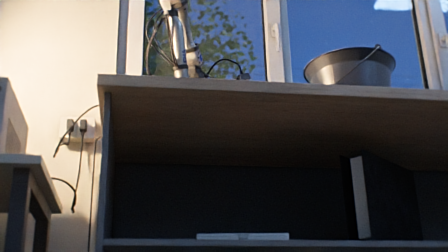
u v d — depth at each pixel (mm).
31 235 1948
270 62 2366
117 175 2062
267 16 2447
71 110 2133
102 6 2315
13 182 1440
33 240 1783
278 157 2070
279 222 2087
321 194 2150
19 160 1432
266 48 2418
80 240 1966
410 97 1642
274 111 1698
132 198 2039
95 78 2195
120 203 2027
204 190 2089
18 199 1426
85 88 2174
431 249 1560
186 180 2093
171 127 1791
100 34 2267
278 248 1496
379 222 1662
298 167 2177
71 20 2271
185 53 1955
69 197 2014
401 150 2032
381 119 1772
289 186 2143
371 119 1770
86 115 2135
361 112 1719
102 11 2307
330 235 2097
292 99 1624
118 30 2343
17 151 1749
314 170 2182
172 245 1431
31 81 2152
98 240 1406
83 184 2038
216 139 1894
